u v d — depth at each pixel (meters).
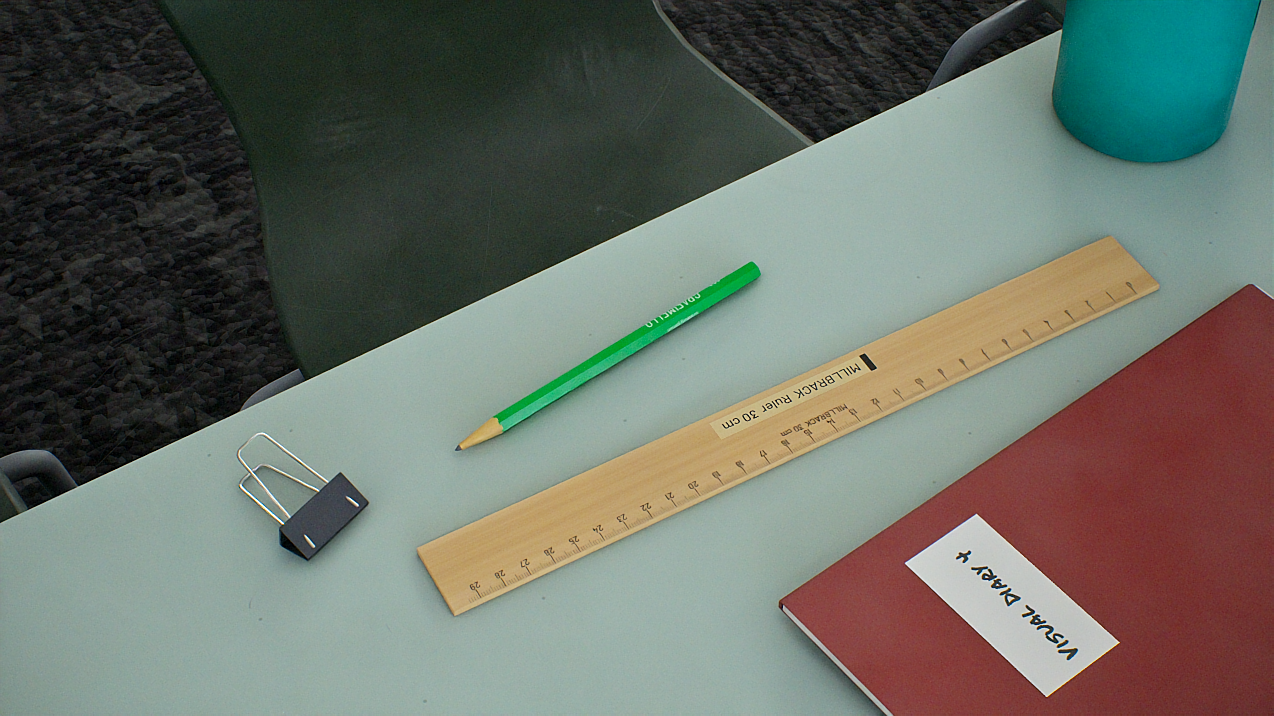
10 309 1.700
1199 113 0.849
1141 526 0.738
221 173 1.798
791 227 0.850
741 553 0.744
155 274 1.721
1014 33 1.889
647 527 0.752
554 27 1.236
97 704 0.710
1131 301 0.817
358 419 0.789
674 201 1.225
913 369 0.794
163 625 0.731
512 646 0.721
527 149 1.236
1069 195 0.857
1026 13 1.387
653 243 0.846
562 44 1.242
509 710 0.704
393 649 0.721
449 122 1.219
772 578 0.736
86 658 0.723
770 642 0.719
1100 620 0.711
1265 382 0.782
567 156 1.241
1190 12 0.804
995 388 0.791
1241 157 0.869
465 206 1.216
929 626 0.711
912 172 0.869
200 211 1.768
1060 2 1.325
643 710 0.702
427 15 1.188
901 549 0.732
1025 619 0.712
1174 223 0.845
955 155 0.875
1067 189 0.859
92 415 1.623
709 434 0.776
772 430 0.776
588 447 0.777
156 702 0.710
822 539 0.747
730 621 0.725
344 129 1.185
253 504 0.764
